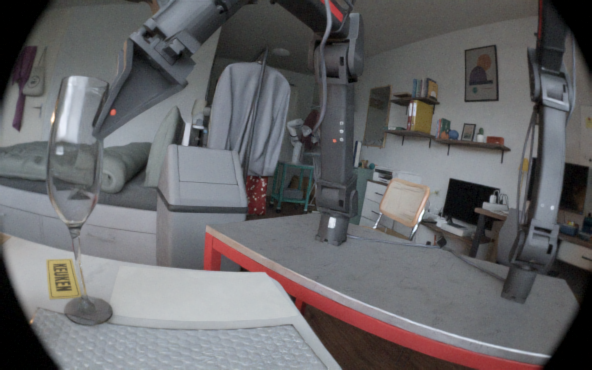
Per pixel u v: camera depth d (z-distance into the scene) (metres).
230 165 1.249
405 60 3.095
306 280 0.400
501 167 1.861
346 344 1.217
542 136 0.312
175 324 0.228
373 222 2.866
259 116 1.740
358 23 0.420
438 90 2.591
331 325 1.388
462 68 2.267
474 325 0.274
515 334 0.233
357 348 1.186
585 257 0.704
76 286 0.218
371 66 3.788
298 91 4.942
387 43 3.187
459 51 2.285
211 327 0.240
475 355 0.234
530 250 0.307
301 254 0.496
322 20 0.371
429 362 1.043
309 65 0.468
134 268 0.310
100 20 2.301
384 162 3.384
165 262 1.081
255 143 1.764
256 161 1.783
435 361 1.045
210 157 1.208
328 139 0.510
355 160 3.335
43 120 2.207
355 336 1.294
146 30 0.189
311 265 0.451
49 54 2.061
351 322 0.351
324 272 0.430
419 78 2.866
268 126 1.743
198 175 1.124
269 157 1.783
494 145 1.772
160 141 1.512
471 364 0.235
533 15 1.350
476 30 2.037
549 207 0.296
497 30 1.793
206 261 0.569
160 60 0.161
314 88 5.641
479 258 1.749
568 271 1.106
